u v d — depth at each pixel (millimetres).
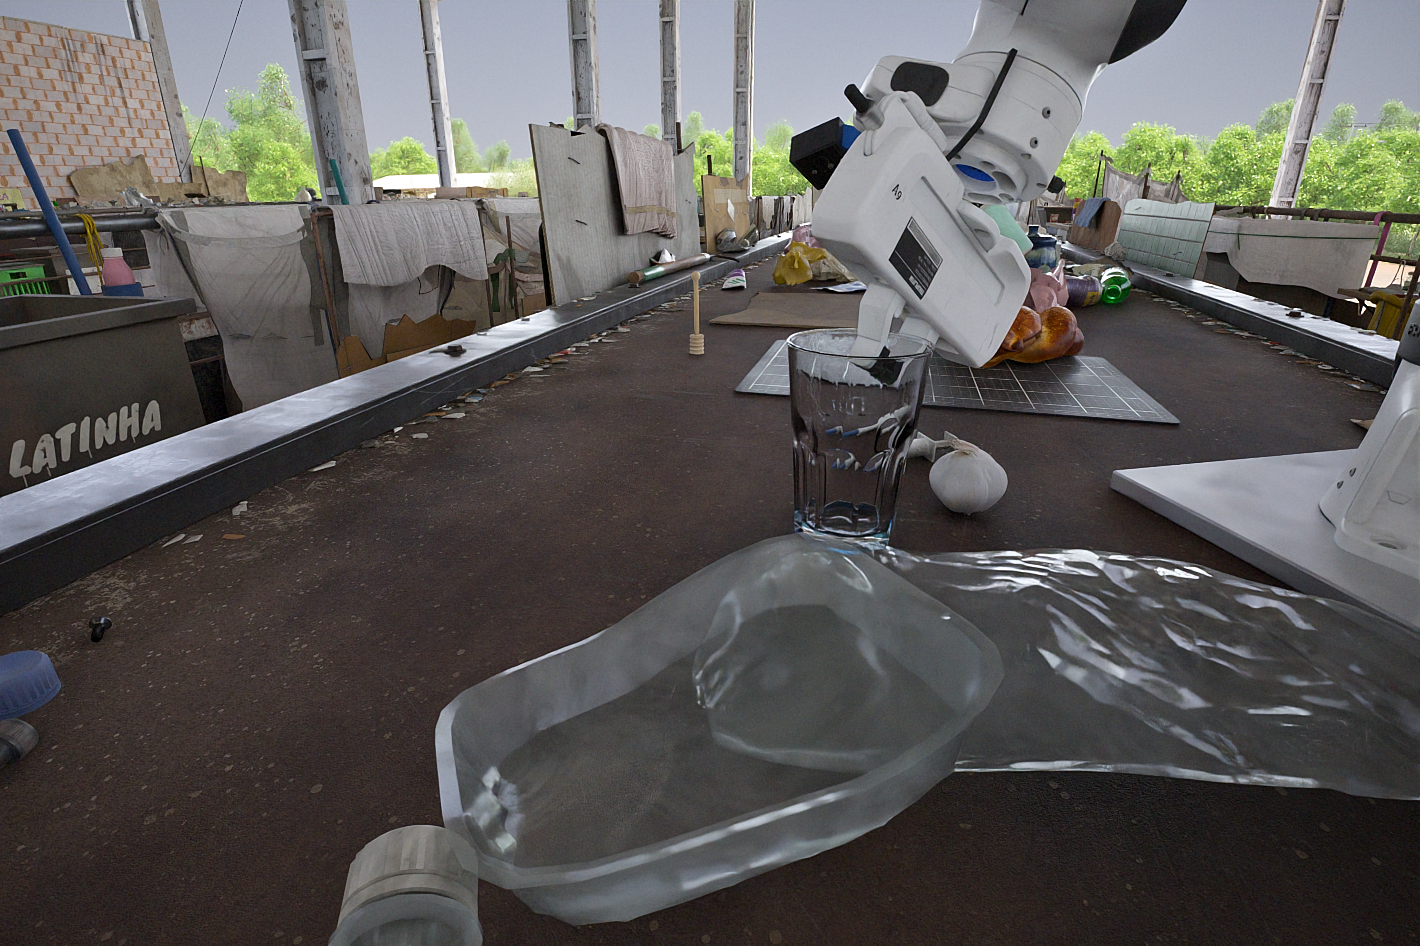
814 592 383
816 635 346
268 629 349
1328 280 2955
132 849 228
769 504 492
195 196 8269
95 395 1253
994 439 621
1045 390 767
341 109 7227
